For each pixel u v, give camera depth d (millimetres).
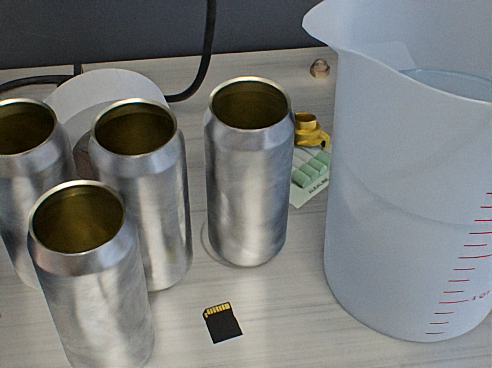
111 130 497
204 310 545
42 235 441
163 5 739
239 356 519
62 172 473
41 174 457
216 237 555
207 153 496
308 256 583
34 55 764
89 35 755
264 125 536
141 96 559
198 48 786
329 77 751
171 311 545
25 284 562
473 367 513
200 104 718
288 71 757
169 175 463
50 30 744
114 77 565
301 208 620
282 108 511
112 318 436
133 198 465
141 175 451
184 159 477
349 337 530
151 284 539
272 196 509
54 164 462
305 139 646
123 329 452
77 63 699
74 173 495
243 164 478
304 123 644
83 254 393
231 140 468
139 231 491
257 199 505
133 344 472
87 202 448
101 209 453
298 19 775
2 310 545
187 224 522
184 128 692
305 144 645
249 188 495
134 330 463
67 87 561
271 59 772
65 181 481
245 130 463
